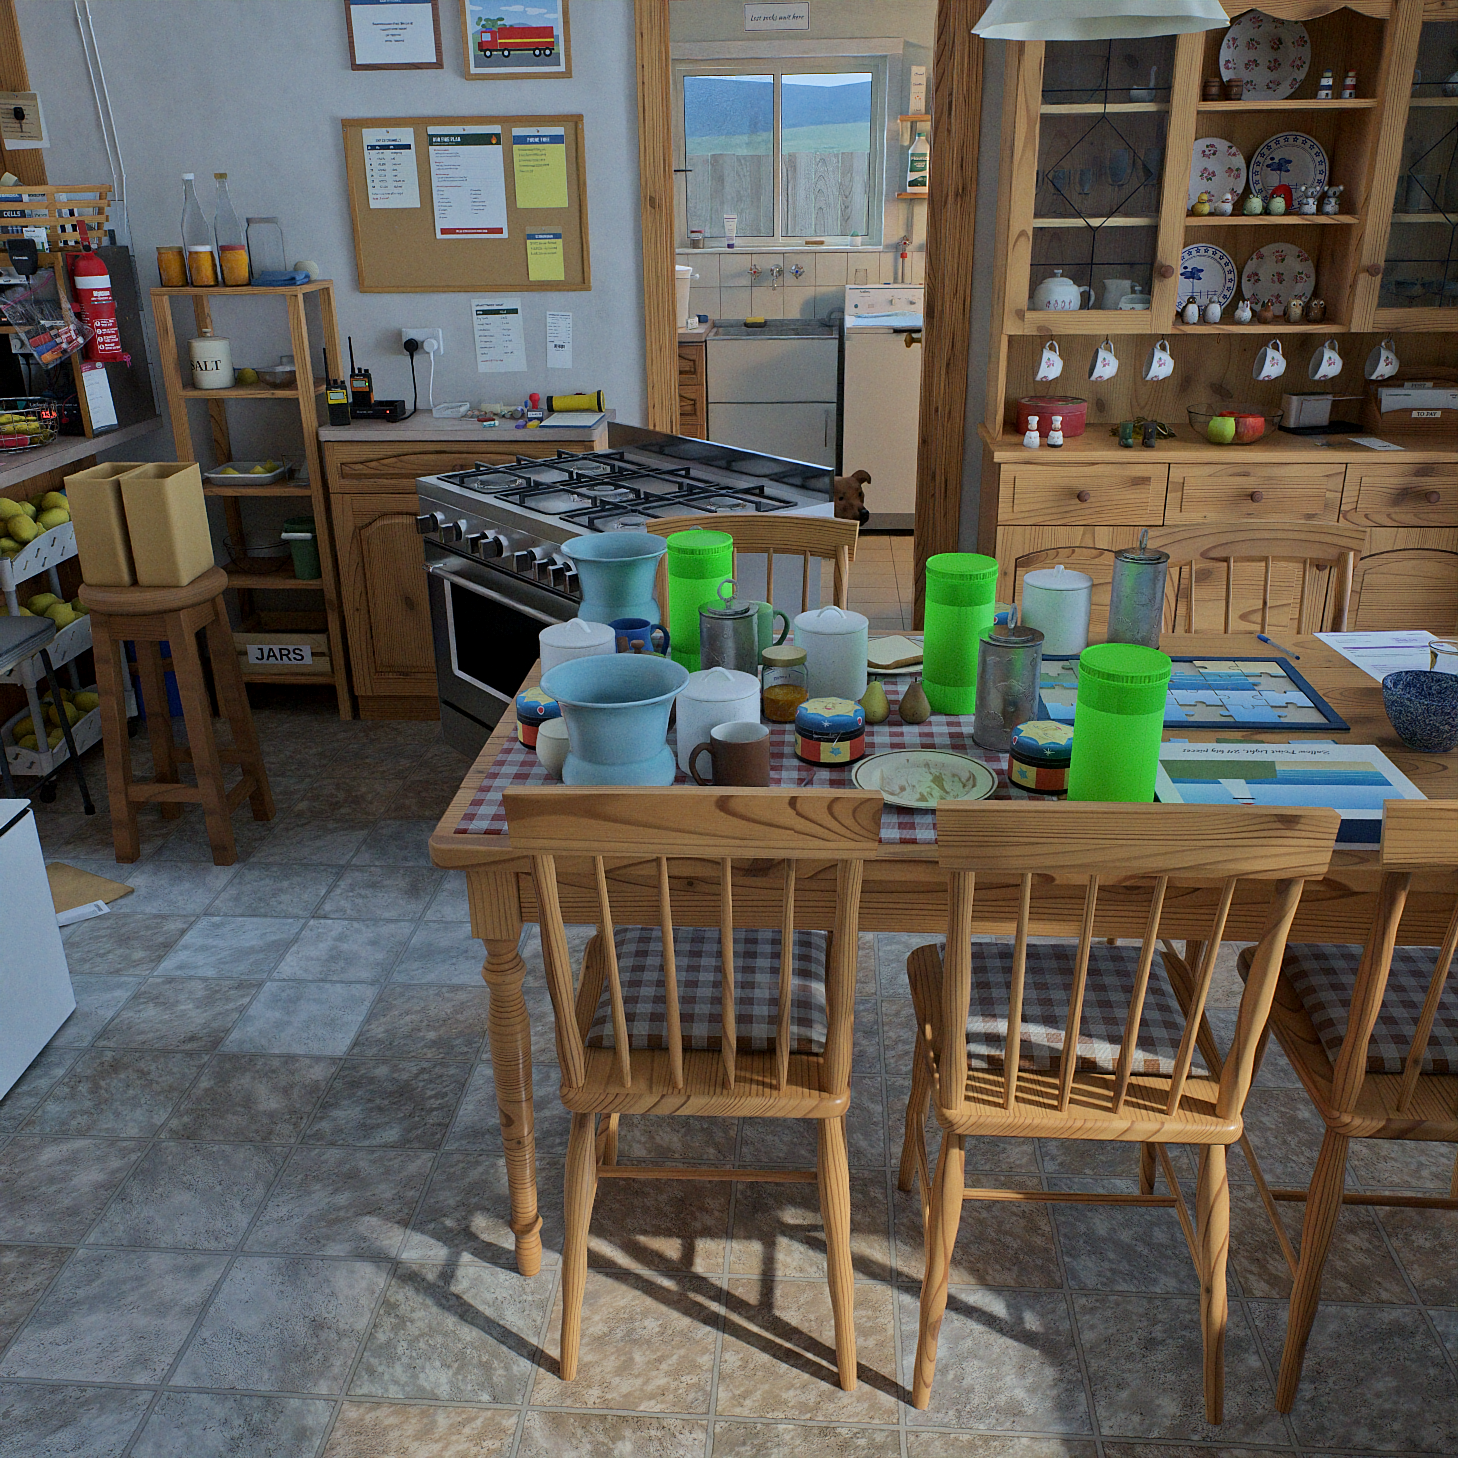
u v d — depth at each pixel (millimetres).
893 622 5045
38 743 3609
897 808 1828
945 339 3953
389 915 3089
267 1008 2749
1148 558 2346
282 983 2834
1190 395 3928
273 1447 1796
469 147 3844
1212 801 1735
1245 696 2178
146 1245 2140
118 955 2946
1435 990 1587
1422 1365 1892
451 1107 2448
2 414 3670
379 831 3488
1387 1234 2124
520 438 3793
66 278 3687
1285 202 3555
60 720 3490
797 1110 1735
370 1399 1864
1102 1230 2141
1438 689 2037
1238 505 3610
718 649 2096
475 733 3520
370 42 3756
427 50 3753
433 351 4051
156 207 3980
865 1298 2019
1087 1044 1781
